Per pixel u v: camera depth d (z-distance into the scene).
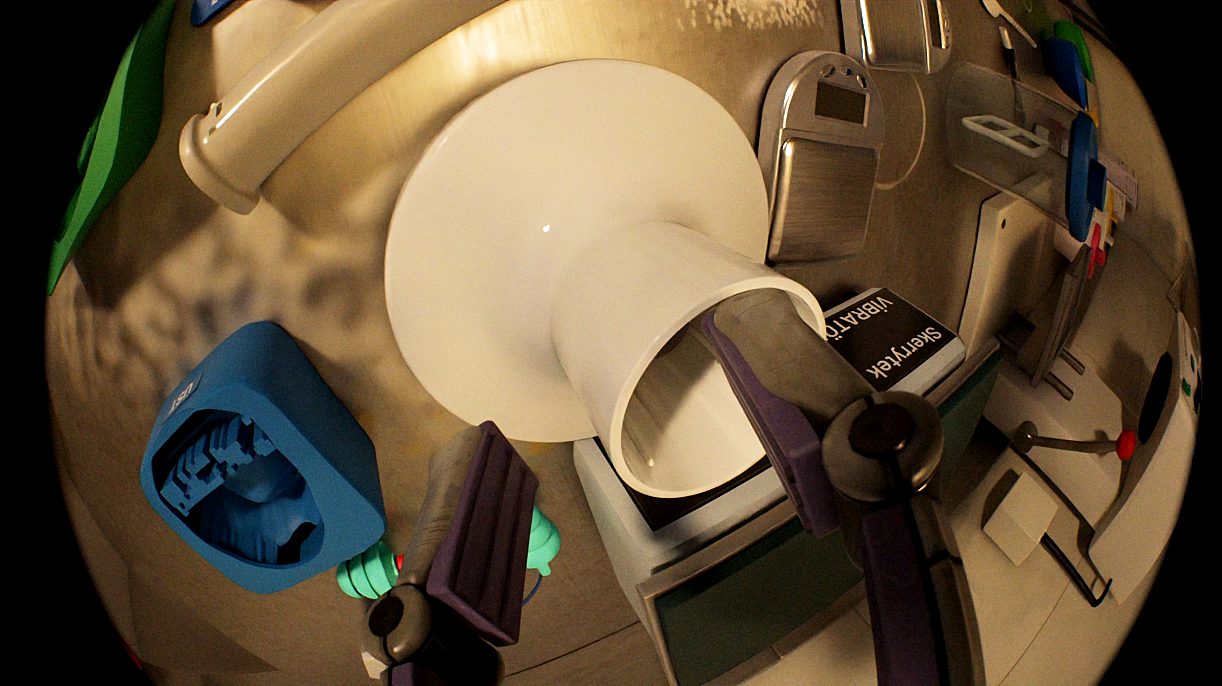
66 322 0.057
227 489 0.140
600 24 0.134
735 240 0.156
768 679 0.320
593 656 0.352
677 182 0.132
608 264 0.105
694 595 0.135
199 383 0.106
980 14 0.196
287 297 0.134
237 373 0.104
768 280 0.087
